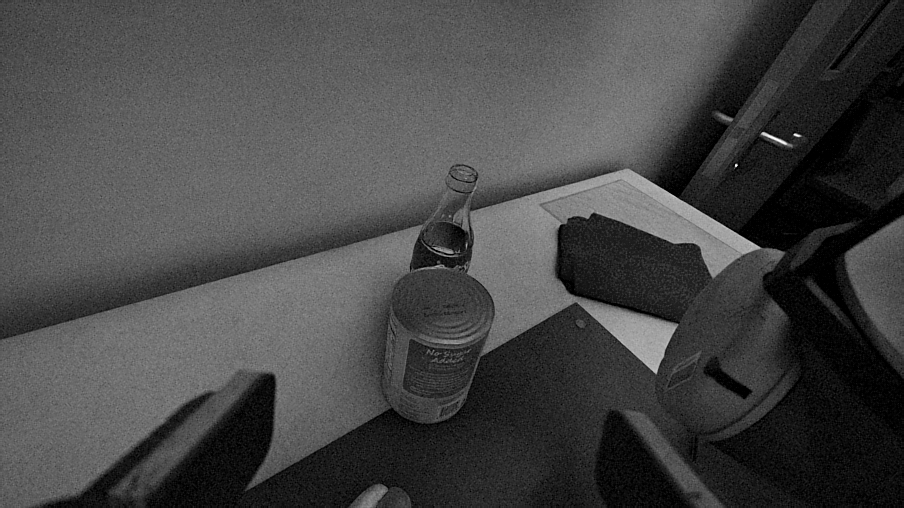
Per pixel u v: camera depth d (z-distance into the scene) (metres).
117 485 0.053
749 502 0.273
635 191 0.723
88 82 0.244
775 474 0.144
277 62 0.302
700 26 0.662
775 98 0.690
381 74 0.362
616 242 0.536
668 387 0.171
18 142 0.242
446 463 0.284
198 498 0.062
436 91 0.412
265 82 0.306
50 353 0.287
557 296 0.454
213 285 0.364
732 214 1.213
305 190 0.391
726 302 0.165
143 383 0.285
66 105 0.245
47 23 0.219
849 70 0.908
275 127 0.333
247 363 0.313
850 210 2.353
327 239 0.451
